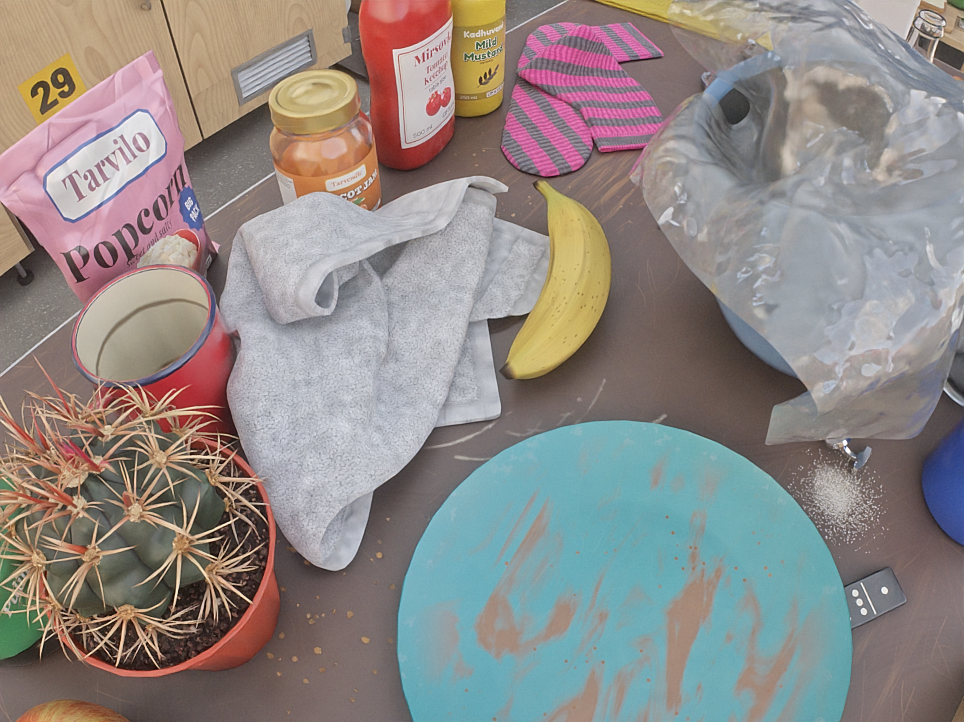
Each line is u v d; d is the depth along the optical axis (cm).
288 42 164.9
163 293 37.7
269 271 38.4
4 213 127.0
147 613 22.8
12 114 116.9
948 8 153.4
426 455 38.8
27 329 137.4
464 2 49.2
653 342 43.5
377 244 38.3
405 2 42.6
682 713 29.7
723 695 30.1
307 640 32.4
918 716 28.8
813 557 33.0
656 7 71.3
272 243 39.1
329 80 43.4
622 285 46.4
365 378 36.6
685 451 37.1
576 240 43.8
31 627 28.2
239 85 160.7
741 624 32.2
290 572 34.6
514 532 35.3
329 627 32.8
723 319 44.6
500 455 36.7
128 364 39.1
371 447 35.2
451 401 40.4
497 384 41.6
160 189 38.6
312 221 40.7
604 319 44.6
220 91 157.3
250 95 165.3
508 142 55.3
